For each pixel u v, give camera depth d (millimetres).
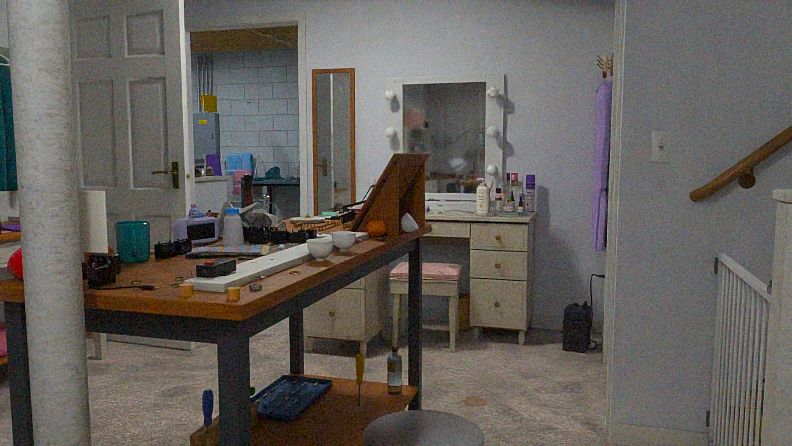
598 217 3529
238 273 1343
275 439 2017
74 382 1112
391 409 2254
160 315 1242
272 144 8377
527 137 4096
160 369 3392
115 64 3677
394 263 4440
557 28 3977
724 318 2220
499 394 3042
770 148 2201
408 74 4276
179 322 1232
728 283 2204
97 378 3255
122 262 1577
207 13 4655
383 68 4321
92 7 3691
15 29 1031
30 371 1101
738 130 2300
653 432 2479
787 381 1442
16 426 1361
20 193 1066
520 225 3723
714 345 2352
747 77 2275
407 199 2423
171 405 2907
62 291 1086
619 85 2507
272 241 1904
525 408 2875
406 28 4248
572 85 3986
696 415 2439
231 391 1199
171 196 3638
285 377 2541
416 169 2391
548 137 4059
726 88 2297
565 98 4006
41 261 1069
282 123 8305
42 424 1100
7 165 3265
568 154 4035
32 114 1043
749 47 2263
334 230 2246
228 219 1834
